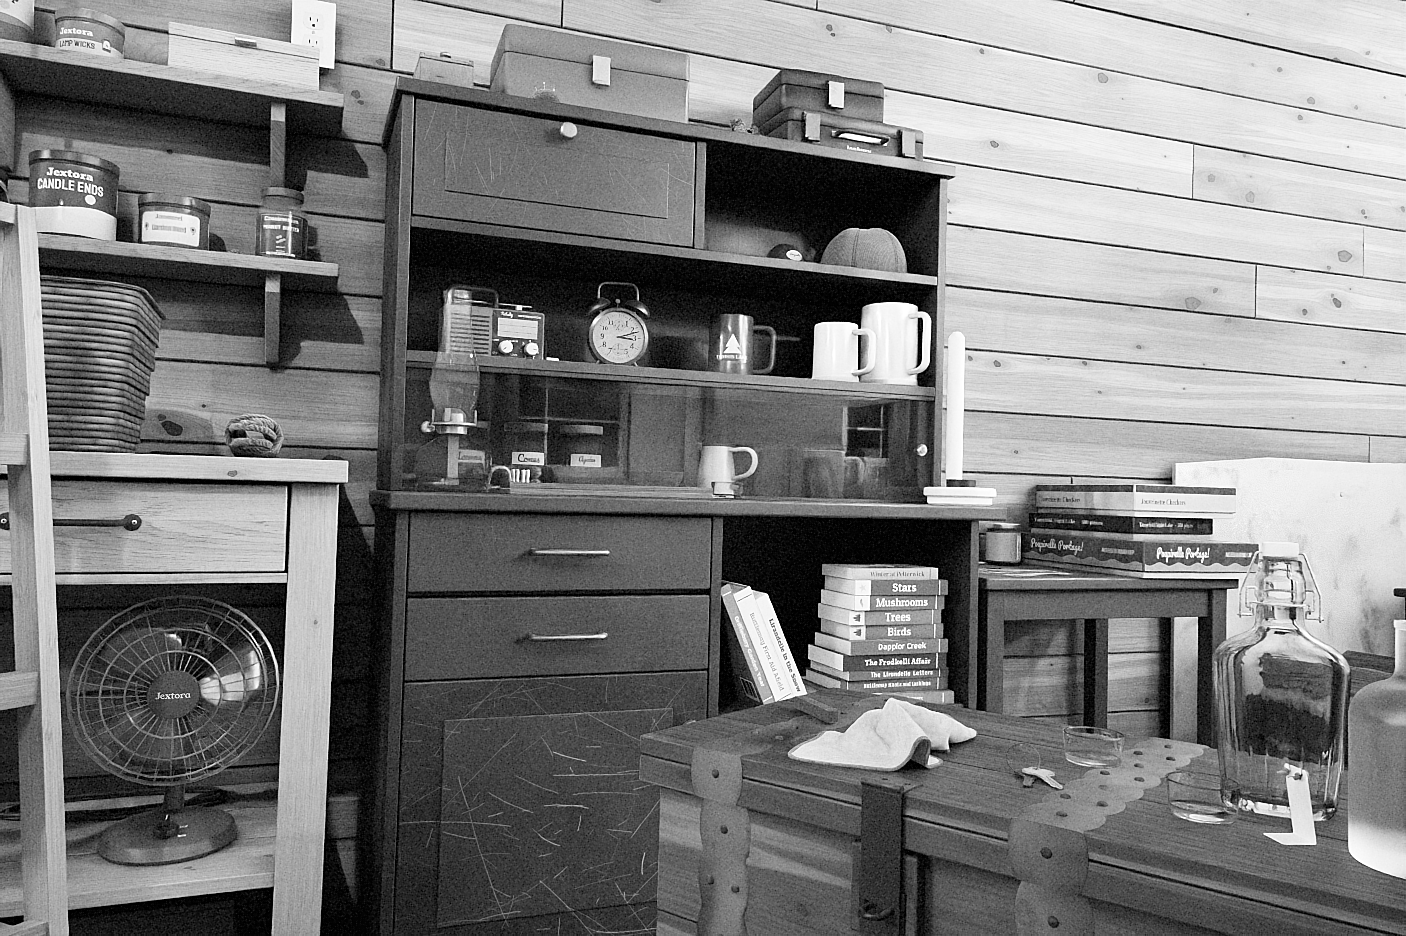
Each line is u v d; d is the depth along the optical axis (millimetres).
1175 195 2579
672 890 1059
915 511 1789
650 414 2075
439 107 1656
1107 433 2493
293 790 1398
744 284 2010
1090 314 2483
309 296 1863
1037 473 2420
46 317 1282
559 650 1586
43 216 1604
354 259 1891
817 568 2201
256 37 1701
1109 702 2480
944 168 1973
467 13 1971
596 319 1874
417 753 1510
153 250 1629
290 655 1400
